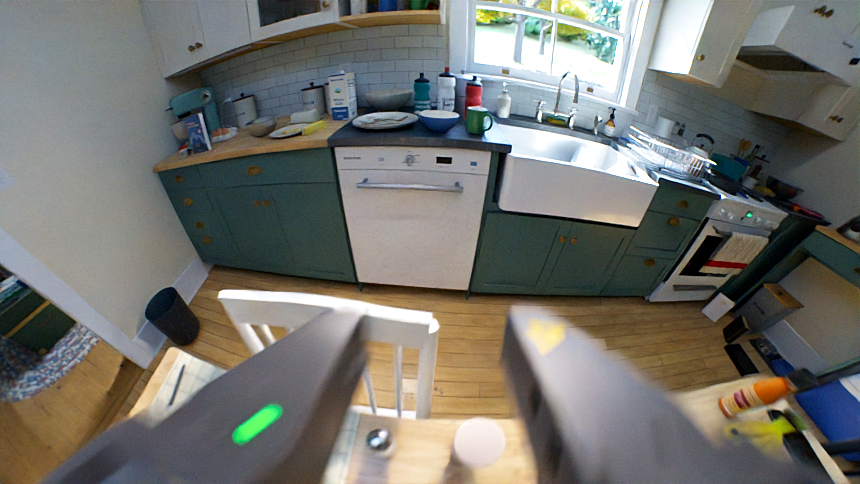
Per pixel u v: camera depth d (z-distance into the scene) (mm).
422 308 1438
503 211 1075
